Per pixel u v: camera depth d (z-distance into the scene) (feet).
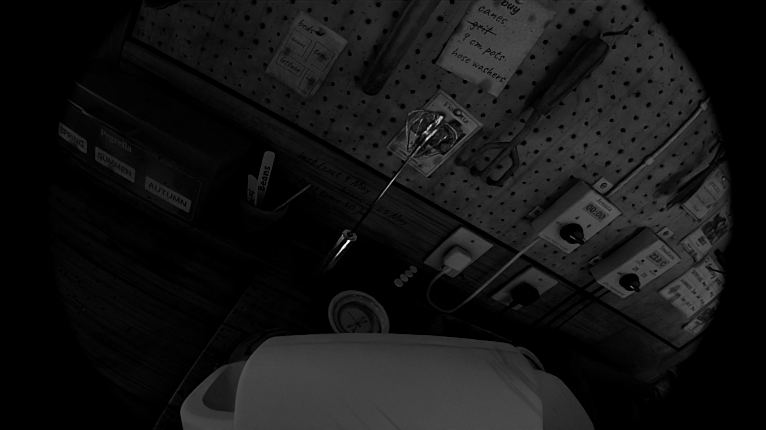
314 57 1.288
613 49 1.098
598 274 1.649
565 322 1.889
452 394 0.181
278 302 1.289
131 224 1.267
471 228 1.665
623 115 1.238
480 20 1.123
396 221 1.691
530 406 0.178
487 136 1.390
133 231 1.249
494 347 0.216
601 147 1.336
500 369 0.191
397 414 0.176
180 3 1.198
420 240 1.745
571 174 1.433
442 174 1.530
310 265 1.544
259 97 1.426
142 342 0.957
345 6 1.159
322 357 0.197
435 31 1.173
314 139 1.493
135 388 0.832
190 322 1.110
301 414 0.177
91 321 0.895
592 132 1.305
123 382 0.822
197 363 0.936
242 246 1.410
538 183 1.486
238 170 1.398
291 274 1.439
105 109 1.051
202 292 1.231
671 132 1.235
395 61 1.171
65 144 1.177
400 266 1.883
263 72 1.354
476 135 1.395
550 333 1.920
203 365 0.942
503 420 0.175
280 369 0.190
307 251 1.616
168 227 1.368
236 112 1.447
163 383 0.899
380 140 1.472
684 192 1.284
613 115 1.247
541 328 2.050
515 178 1.488
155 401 0.841
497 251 1.715
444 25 1.155
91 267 1.029
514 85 1.248
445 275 1.875
